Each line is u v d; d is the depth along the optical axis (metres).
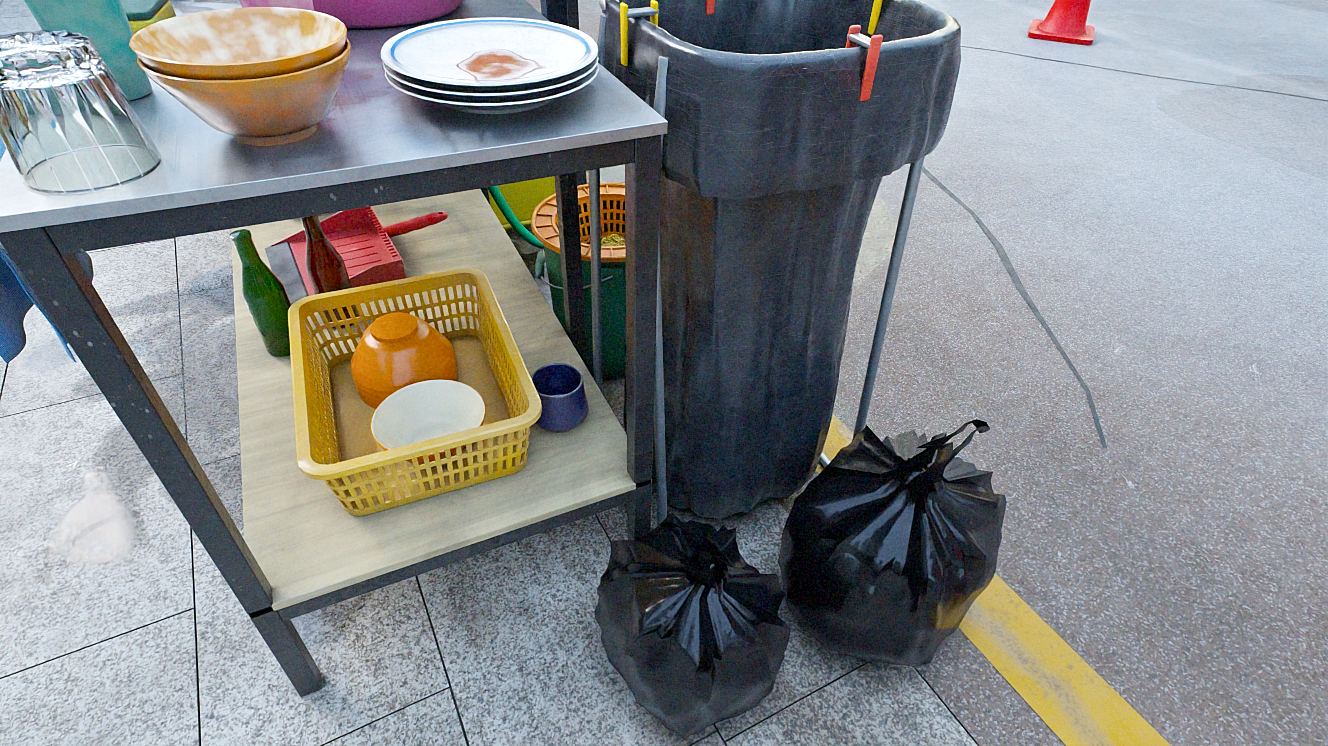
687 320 0.961
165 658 1.021
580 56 0.707
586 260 1.280
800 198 0.826
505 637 1.055
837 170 0.764
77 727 0.950
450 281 1.188
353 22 0.852
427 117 0.670
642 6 0.902
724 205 0.807
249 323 1.261
